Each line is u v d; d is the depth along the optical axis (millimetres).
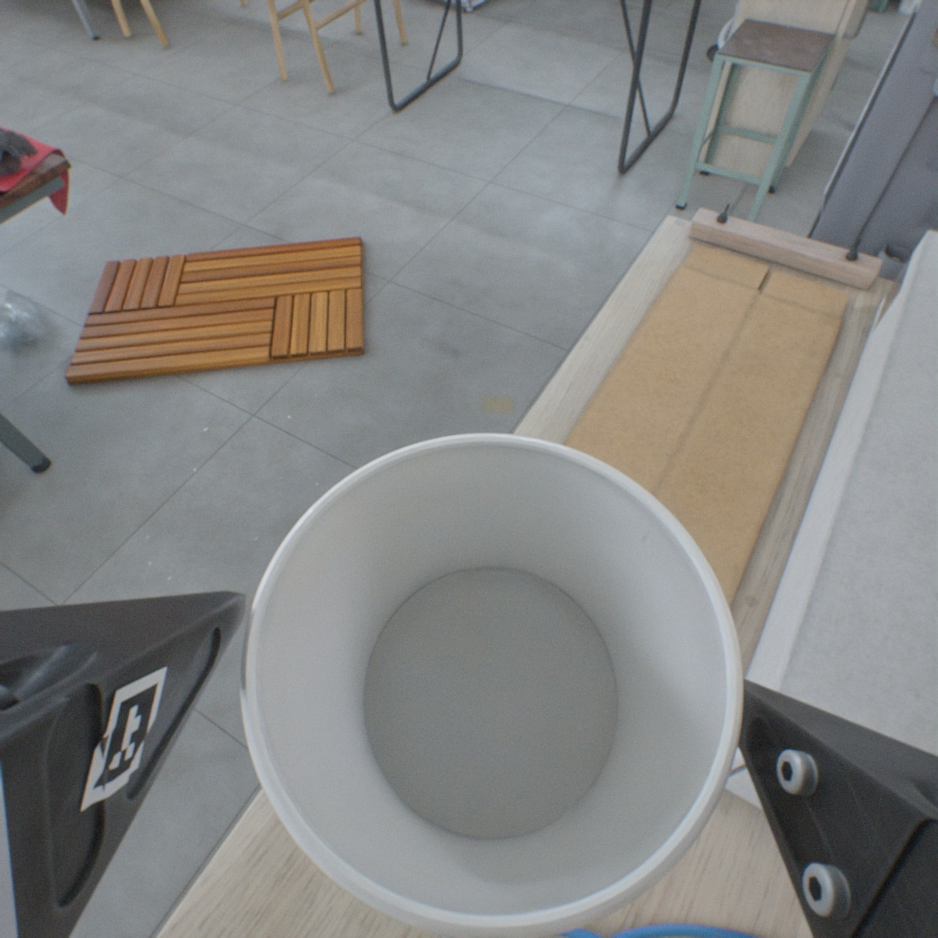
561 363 1635
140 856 1037
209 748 1128
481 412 1550
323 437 1524
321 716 134
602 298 1772
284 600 120
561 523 150
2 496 1460
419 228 1991
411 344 1695
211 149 2316
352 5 2446
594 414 564
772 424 550
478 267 1870
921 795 77
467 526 158
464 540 163
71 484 1472
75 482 1475
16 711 57
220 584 1311
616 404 569
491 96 2466
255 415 1572
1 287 1901
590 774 177
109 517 1416
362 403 1582
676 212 1989
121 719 72
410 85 2544
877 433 439
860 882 79
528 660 200
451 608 203
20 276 1928
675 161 2155
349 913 367
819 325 617
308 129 2373
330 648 143
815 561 395
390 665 194
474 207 2045
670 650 134
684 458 533
